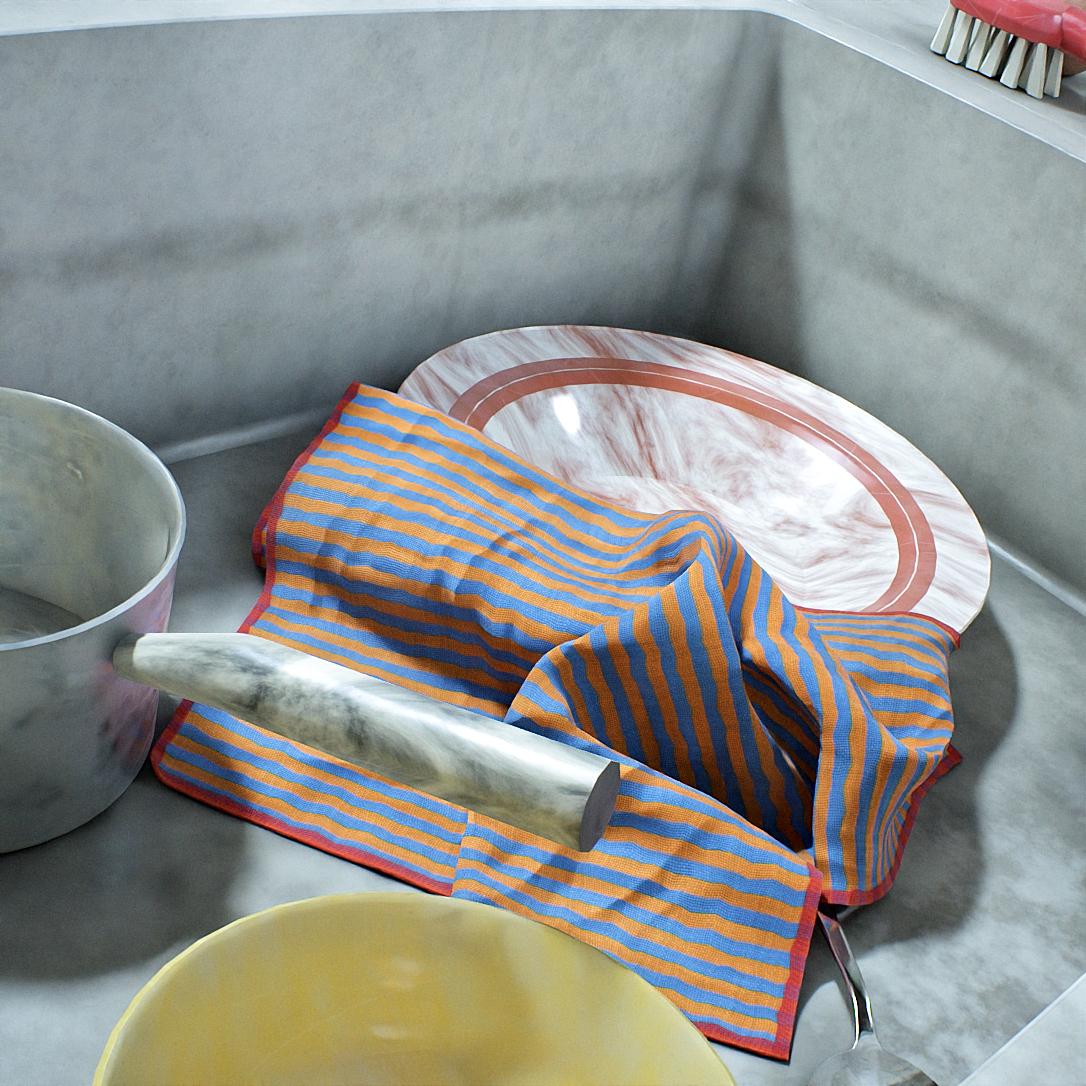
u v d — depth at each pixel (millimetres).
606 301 734
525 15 601
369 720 361
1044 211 626
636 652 462
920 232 672
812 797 484
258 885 428
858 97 678
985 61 684
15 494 483
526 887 443
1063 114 666
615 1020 347
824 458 645
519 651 493
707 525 487
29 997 377
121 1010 381
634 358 669
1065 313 630
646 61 663
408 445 549
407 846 451
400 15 560
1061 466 648
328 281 608
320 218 588
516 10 597
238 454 609
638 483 647
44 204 501
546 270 693
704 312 772
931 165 659
